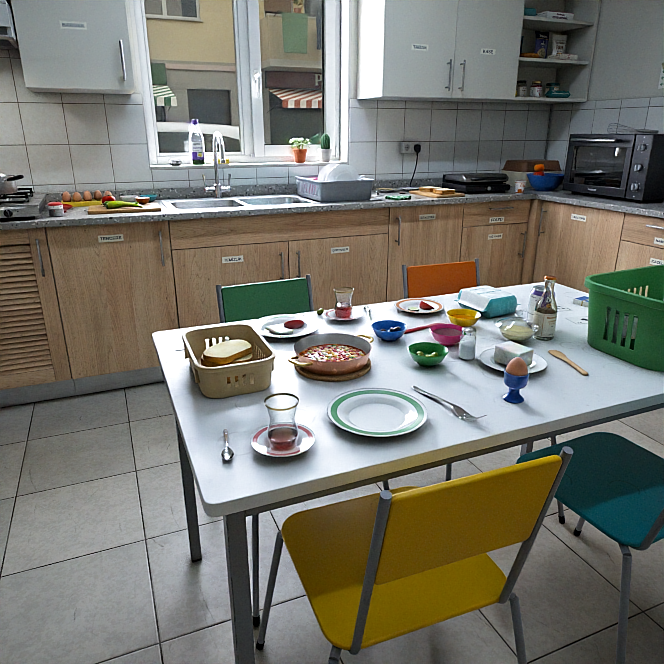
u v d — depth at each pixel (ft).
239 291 5.619
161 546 5.824
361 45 10.615
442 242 10.717
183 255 8.868
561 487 4.373
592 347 4.552
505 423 3.371
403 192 11.352
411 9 9.862
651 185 9.478
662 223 8.793
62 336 8.542
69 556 5.688
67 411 8.629
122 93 9.337
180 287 9.013
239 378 3.673
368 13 10.200
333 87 11.173
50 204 8.078
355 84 10.997
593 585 5.320
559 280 10.968
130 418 8.418
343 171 9.811
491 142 12.611
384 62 9.977
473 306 5.311
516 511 2.780
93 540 5.910
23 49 7.880
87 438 7.871
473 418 3.396
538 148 13.169
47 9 7.842
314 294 9.999
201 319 9.323
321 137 11.233
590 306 4.476
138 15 9.541
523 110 12.671
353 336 4.377
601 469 4.604
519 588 5.286
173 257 8.817
